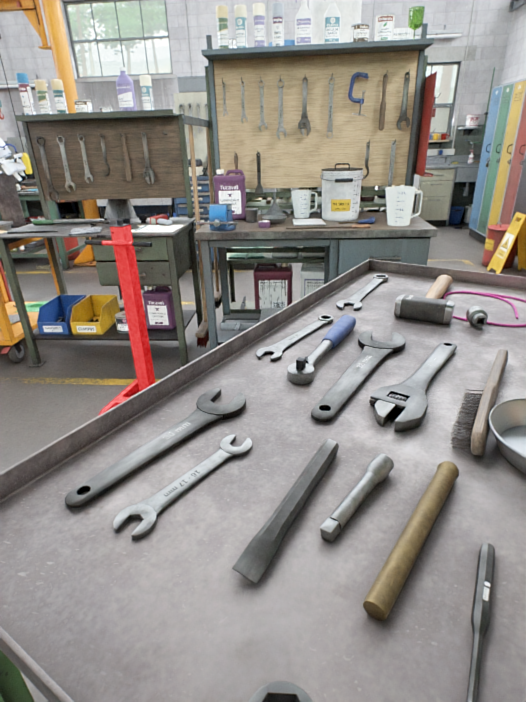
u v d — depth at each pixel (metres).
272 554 0.390
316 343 0.817
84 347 3.185
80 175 2.906
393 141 2.589
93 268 5.249
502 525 0.425
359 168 2.538
